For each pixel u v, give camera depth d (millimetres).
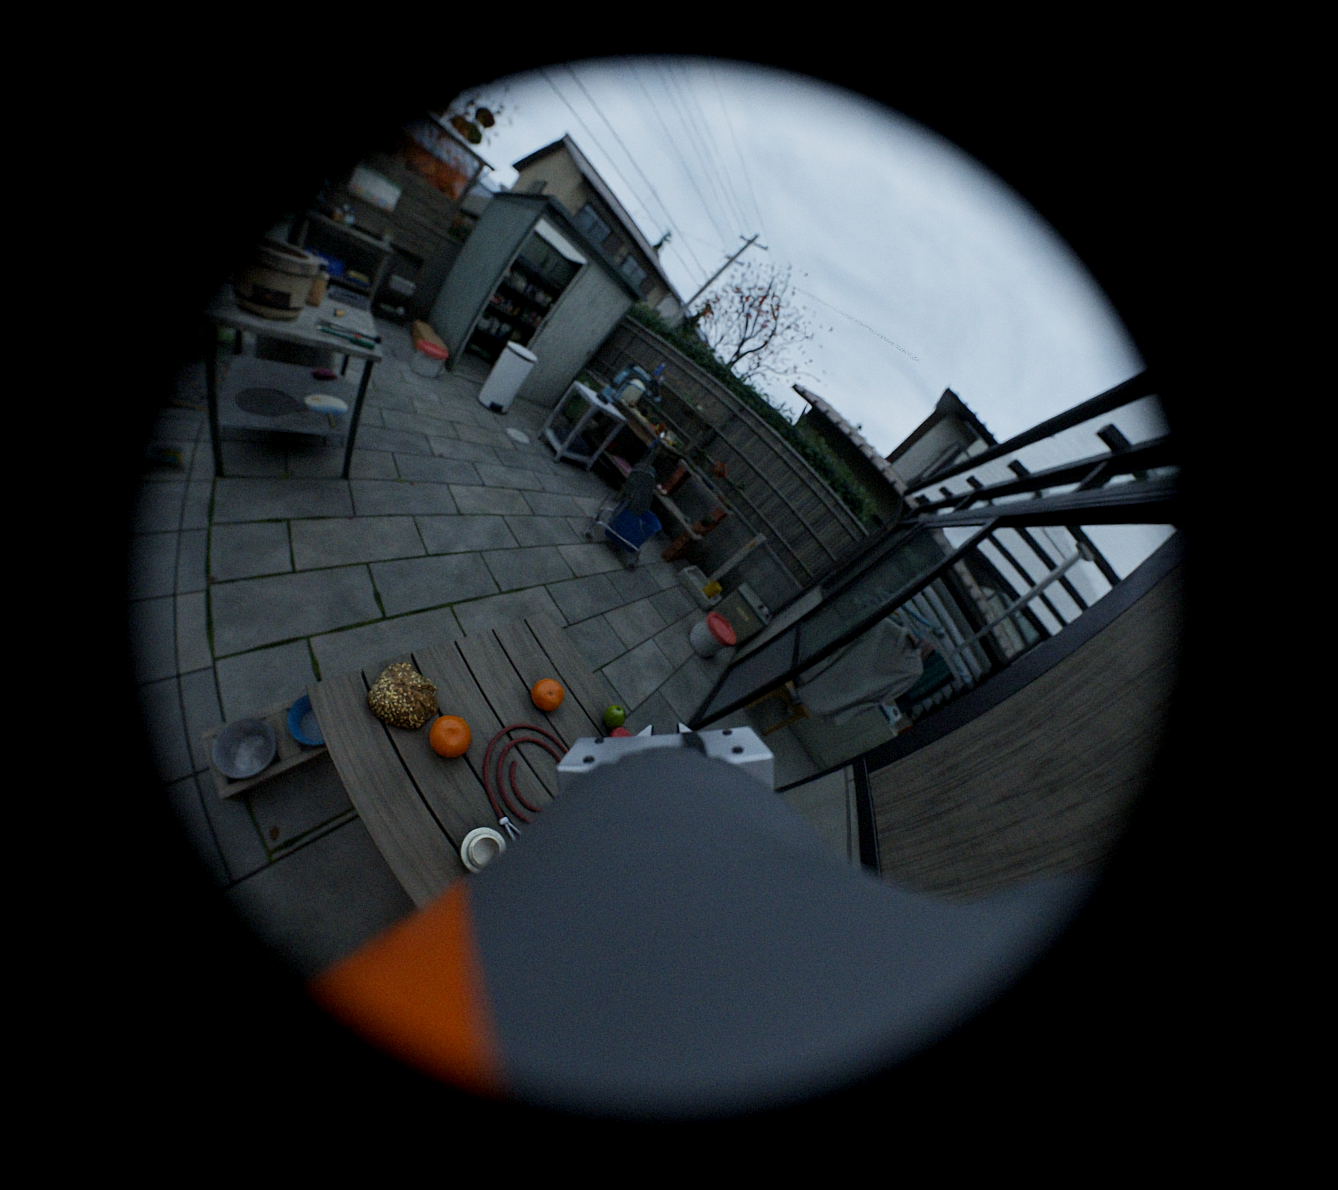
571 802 64
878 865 297
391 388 1713
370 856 501
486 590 1413
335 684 333
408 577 1125
